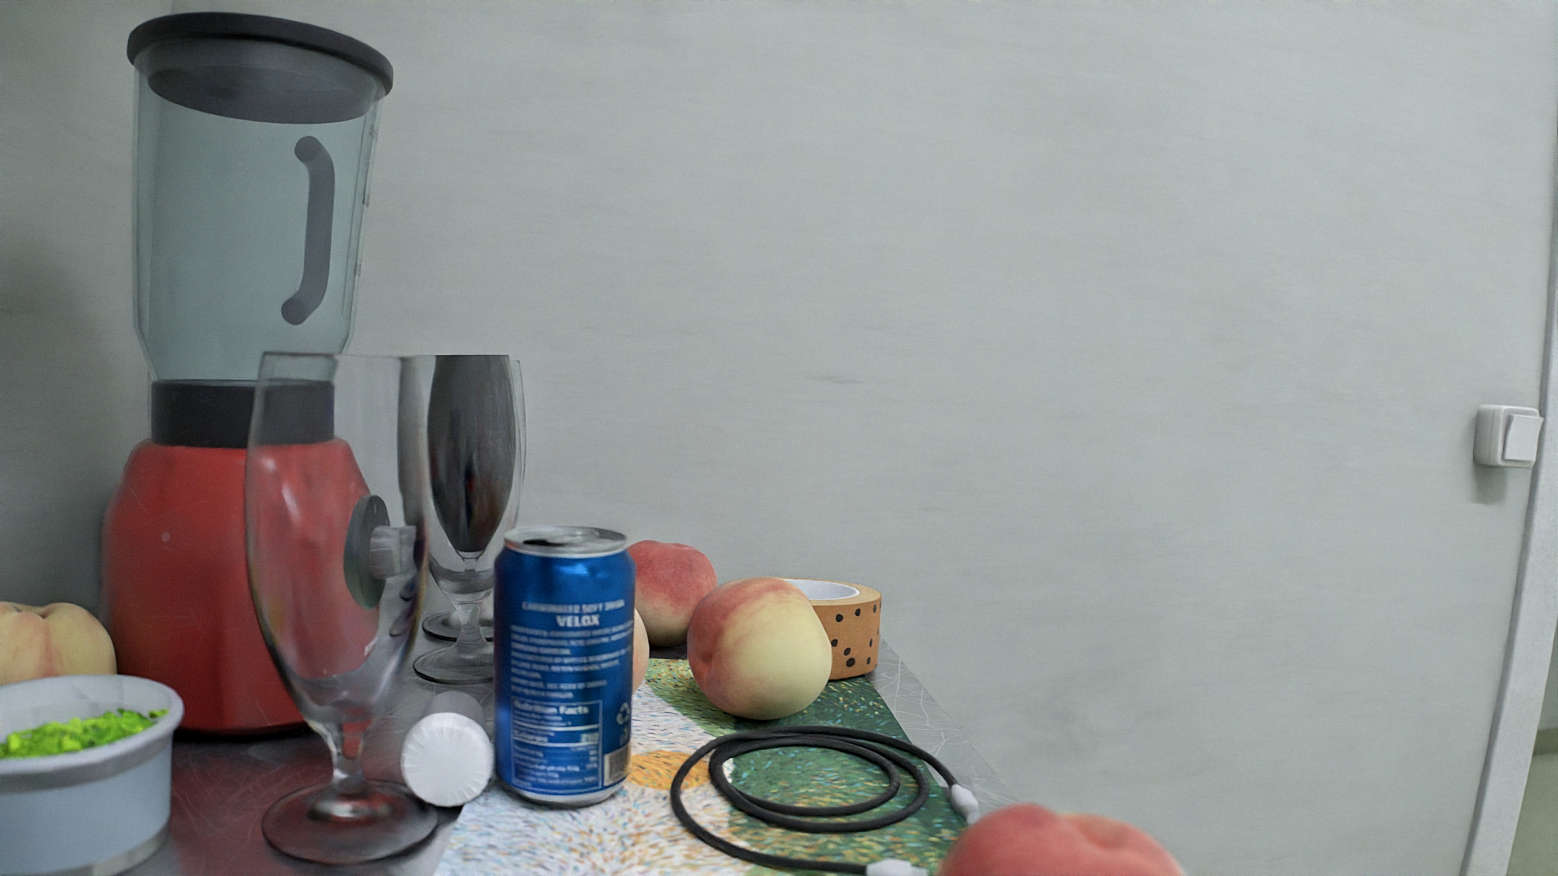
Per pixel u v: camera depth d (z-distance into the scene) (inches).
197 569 16.06
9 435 20.75
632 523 30.47
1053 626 32.85
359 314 28.62
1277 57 32.05
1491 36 33.36
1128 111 31.43
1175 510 33.10
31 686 13.08
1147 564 33.15
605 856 14.07
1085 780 33.70
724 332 30.28
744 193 29.93
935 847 14.99
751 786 17.12
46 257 21.83
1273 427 33.38
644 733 19.37
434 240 28.73
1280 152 32.40
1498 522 35.55
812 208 30.27
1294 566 34.11
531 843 14.24
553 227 29.21
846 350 30.88
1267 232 32.61
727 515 30.87
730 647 19.50
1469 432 34.86
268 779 15.44
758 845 14.82
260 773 15.62
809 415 30.92
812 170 30.15
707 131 29.57
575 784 15.23
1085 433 32.31
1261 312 32.87
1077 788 33.68
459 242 28.85
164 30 15.34
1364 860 36.29
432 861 13.51
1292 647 34.47
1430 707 35.95
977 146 30.81
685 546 26.75
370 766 16.61
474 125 28.54
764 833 15.26
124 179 25.31
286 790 15.13
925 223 30.83
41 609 15.44
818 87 29.91
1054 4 30.69
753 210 30.02
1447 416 34.60
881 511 31.56
